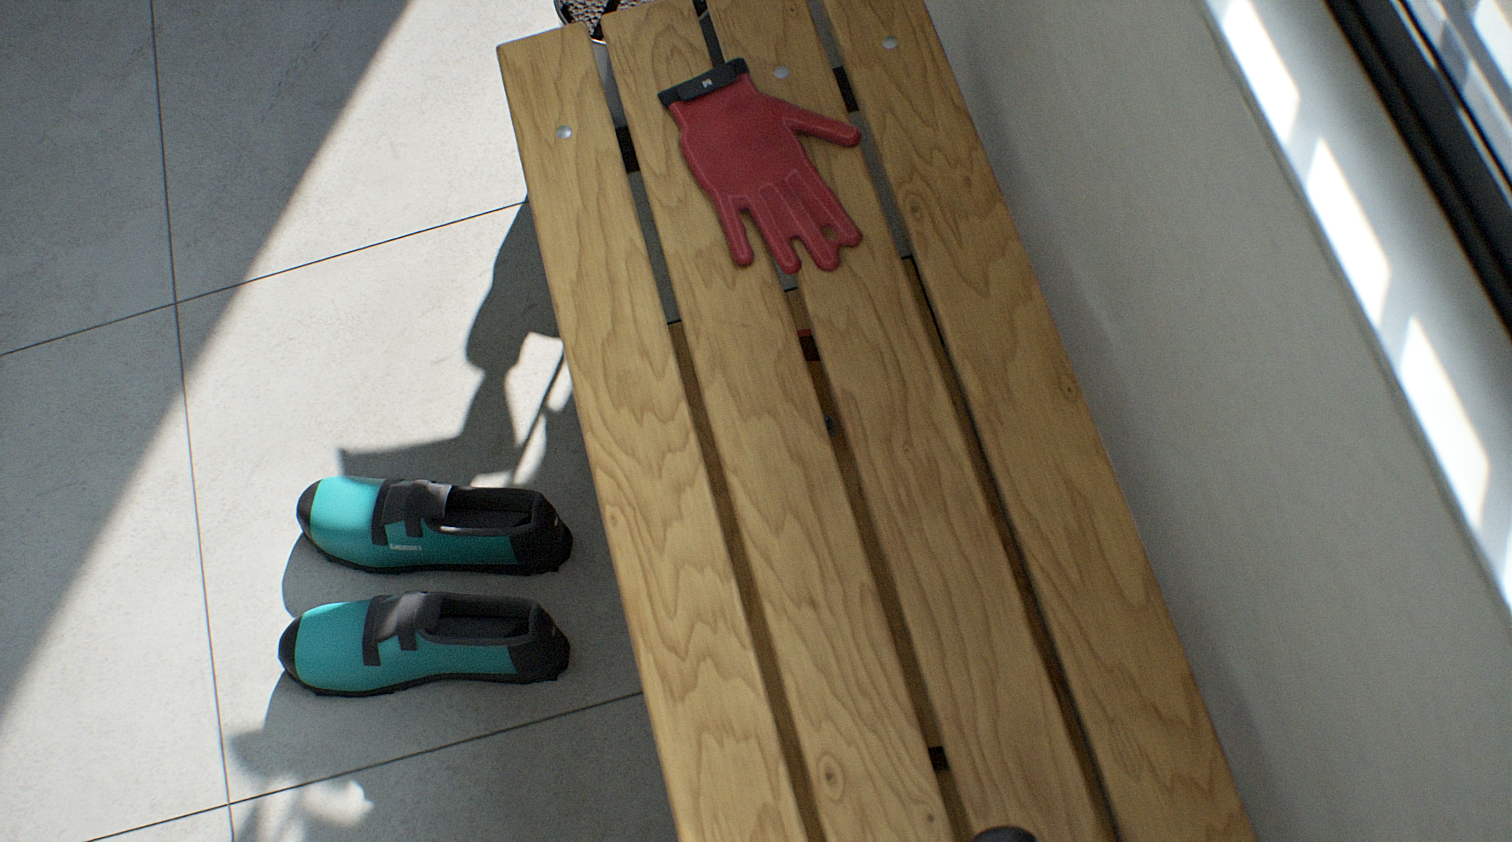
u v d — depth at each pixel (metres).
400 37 2.323
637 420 1.466
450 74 2.281
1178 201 1.168
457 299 2.111
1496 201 0.865
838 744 1.314
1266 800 1.379
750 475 1.430
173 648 1.935
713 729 1.331
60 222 2.246
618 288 1.531
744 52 1.640
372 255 2.157
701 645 1.365
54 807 1.860
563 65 1.659
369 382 2.070
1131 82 1.198
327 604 1.887
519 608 1.851
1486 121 0.873
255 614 1.943
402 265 2.144
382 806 1.819
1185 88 1.081
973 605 1.354
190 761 1.868
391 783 1.830
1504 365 0.871
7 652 1.957
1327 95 0.961
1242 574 1.270
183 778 1.859
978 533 1.382
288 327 2.121
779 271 2.075
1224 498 1.263
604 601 1.901
